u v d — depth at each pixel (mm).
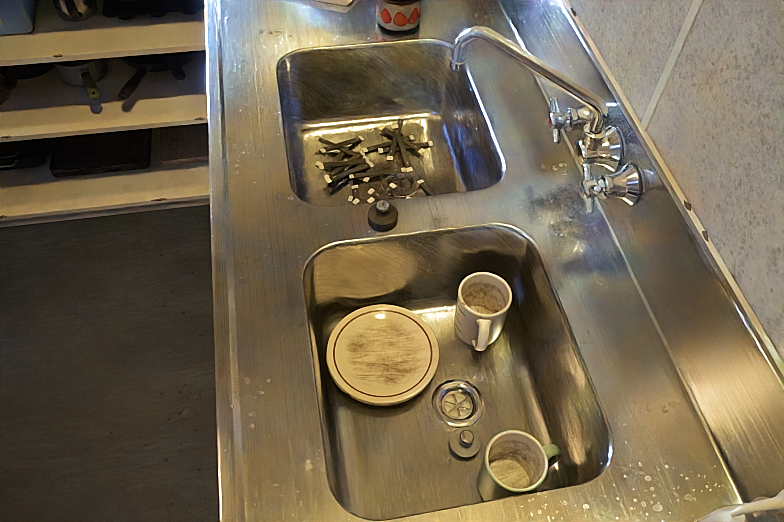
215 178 1026
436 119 1386
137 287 1972
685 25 775
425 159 1322
